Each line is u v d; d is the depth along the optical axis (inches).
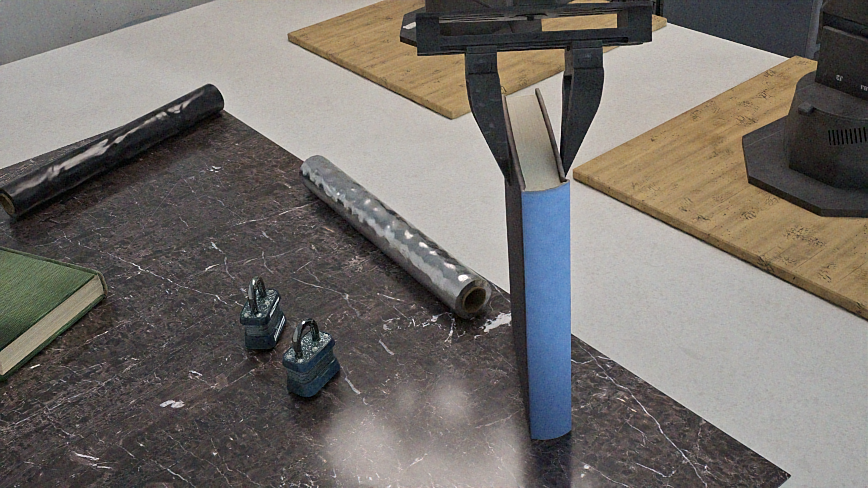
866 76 34.88
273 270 35.76
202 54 55.26
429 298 33.42
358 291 34.15
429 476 26.50
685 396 28.36
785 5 98.72
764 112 42.06
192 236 38.31
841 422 26.98
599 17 53.37
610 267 34.15
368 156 42.92
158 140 44.95
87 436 29.10
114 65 54.97
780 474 25.51
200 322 33.43
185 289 35.22
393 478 26.56
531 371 25.79
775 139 39.24
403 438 27.82
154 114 44.94
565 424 27.09
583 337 31.03
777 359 29.37
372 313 32.98
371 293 33.98
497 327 31.73
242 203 40.20
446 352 30.89
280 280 35.16
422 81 48.19
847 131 34.59
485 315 32.33
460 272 31.94
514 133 25.40
